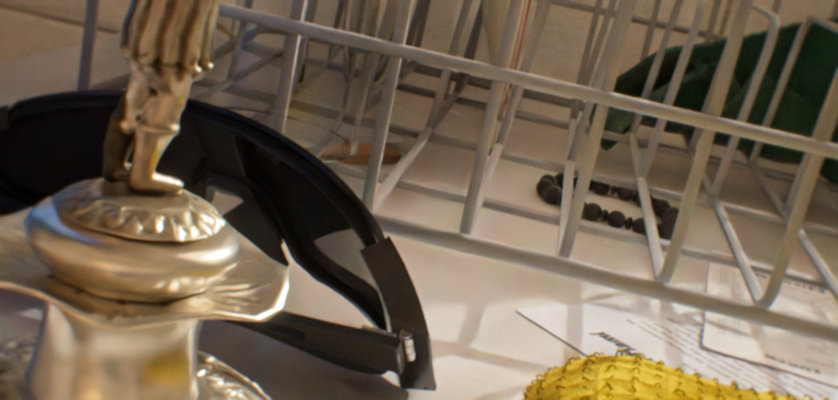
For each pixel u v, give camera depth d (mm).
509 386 305
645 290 336
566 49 697
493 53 476
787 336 389
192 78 187
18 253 195
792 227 327
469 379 304
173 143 313
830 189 571
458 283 376
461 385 299
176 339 194
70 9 733
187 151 314
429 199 467
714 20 614
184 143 311
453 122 630
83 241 182
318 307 330
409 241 408
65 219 188
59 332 192
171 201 194
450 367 309
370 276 297
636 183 481
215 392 211
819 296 448
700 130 574
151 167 194
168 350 194
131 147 196
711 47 569
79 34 736
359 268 302
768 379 347
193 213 193
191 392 203
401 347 263
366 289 308
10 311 285
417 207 452
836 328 332
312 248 321
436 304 353
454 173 518
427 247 406
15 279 185
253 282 203
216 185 309
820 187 546
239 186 309
